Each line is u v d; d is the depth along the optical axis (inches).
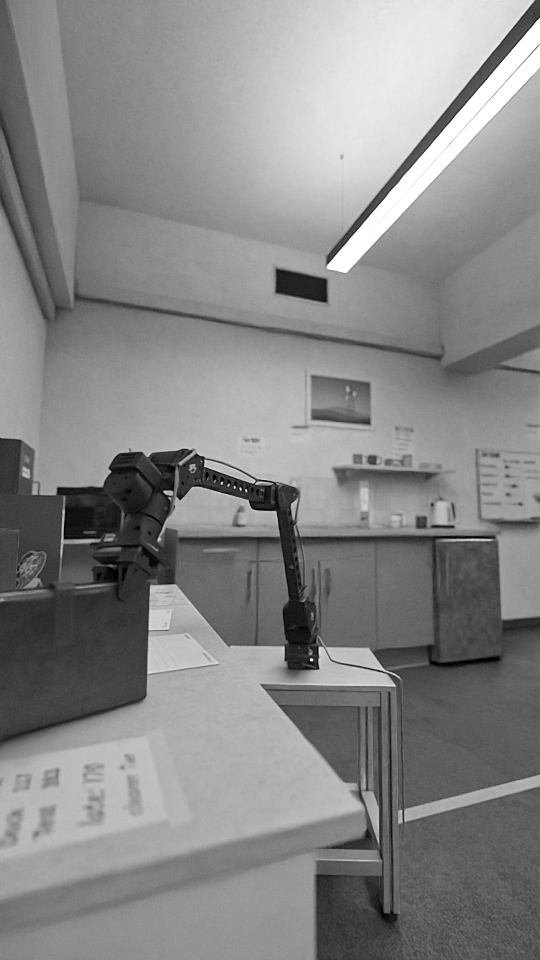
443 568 113.27
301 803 15.32
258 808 15.04
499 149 97.48
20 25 49.77
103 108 88.73
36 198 72.45
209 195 112.52
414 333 147.59
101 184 109.20
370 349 141.02
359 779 53.19
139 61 79.45
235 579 96.19
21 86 53.46
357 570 106.55
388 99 86.12
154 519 25.63
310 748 18.97
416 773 65.46
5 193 64.78
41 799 15.35
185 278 122.26
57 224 81.66
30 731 19.86
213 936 13.86
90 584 23.15
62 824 14.13
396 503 138.69
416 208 116.38
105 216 116.33
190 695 24.39
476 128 63.17
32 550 51.30
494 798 59.82
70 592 21.28
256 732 20.31
